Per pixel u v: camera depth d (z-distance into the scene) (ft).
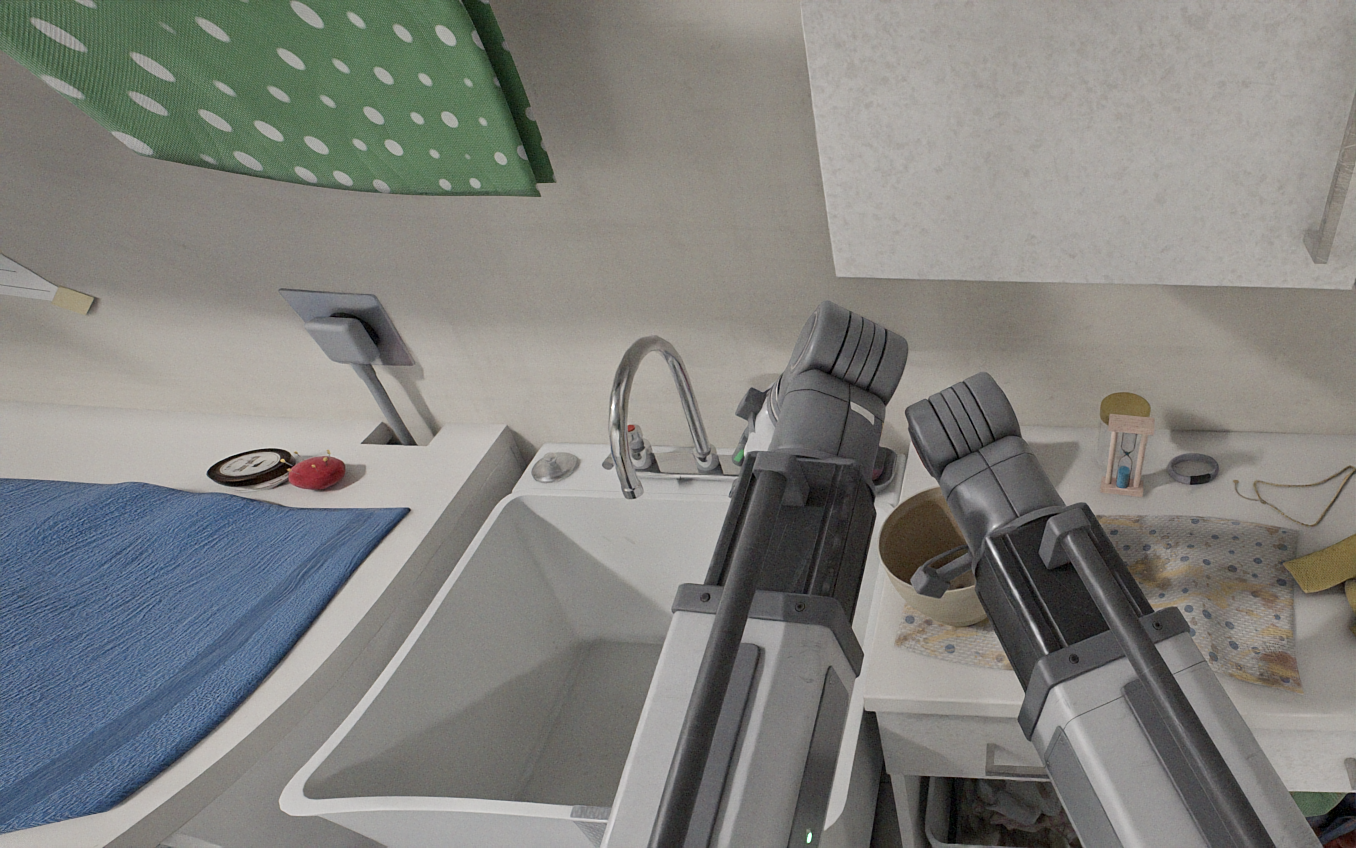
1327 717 2.795
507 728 3.828
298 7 2.138
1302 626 3.073
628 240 3.412
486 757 3.671
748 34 2.841
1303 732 2.950
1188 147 1.886
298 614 3.220
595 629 4.527
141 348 3.957
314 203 3.375
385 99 2.247
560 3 2.798
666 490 3.921
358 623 3.210
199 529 3.537
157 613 3.261
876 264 2.130
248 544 3.507
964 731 3.063
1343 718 2.794
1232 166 1.910
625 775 1.253
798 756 1.269
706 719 1.203
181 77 2.291
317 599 3.274
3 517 3.640
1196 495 3.600
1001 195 1.988
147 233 3.556
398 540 3.542
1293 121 1.830
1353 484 3.649
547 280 3.560
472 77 2.183
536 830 2.886
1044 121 1.864
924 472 3.717
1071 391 3.824
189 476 3.854
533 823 2.836
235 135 2.368
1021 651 1.528
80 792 2.776
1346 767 3.050
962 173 1.956
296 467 3.732
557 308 3.657
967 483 1.656
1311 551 3.353
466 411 4.101
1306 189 1.936
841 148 1.929
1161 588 3.185
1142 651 1.293
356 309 3.692
